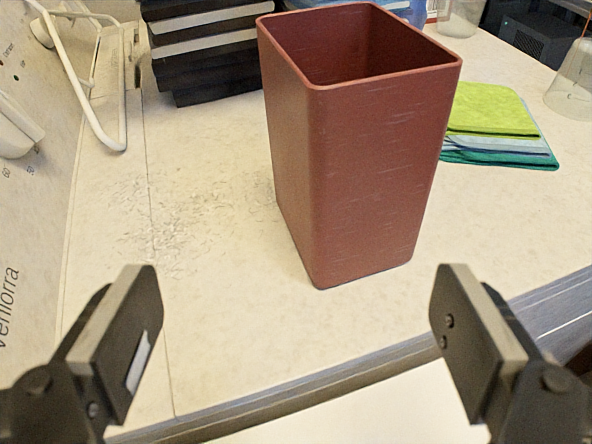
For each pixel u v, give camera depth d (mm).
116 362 81
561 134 378
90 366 73
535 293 265
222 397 219
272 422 215
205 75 436
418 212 236
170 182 354
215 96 449
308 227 229
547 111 409
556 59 1856
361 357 234
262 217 317
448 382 222
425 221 305
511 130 344
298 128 190
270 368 230
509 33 2000
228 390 222
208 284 274
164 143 398
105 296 90
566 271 264
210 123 419
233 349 239
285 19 226
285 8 430
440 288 103
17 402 61
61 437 56
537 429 57
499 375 74
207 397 219
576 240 283
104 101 473
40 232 287
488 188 327
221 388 223
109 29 670
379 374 270
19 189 286
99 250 301
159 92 478
